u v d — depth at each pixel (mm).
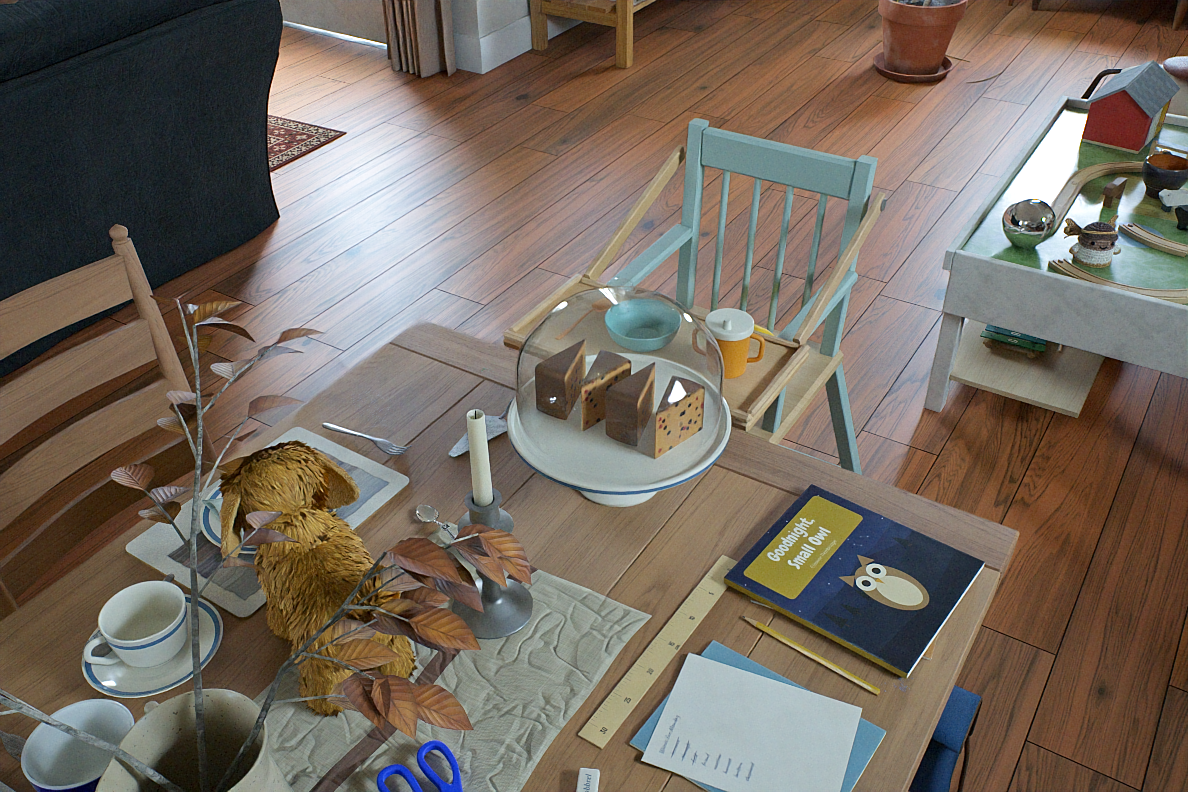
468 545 832
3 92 2603
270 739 1133
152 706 945
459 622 785
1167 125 3150
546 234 3603
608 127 4302
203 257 3441
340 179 3949
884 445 2707
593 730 1135
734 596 1286
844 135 4213
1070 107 3268
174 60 3002
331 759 1114
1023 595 2307
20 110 2660
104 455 2708
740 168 1968
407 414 1575
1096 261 2509
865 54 4918
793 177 1920
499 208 3756
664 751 1112
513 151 4130
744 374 1658
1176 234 2638
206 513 1382
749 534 1369
